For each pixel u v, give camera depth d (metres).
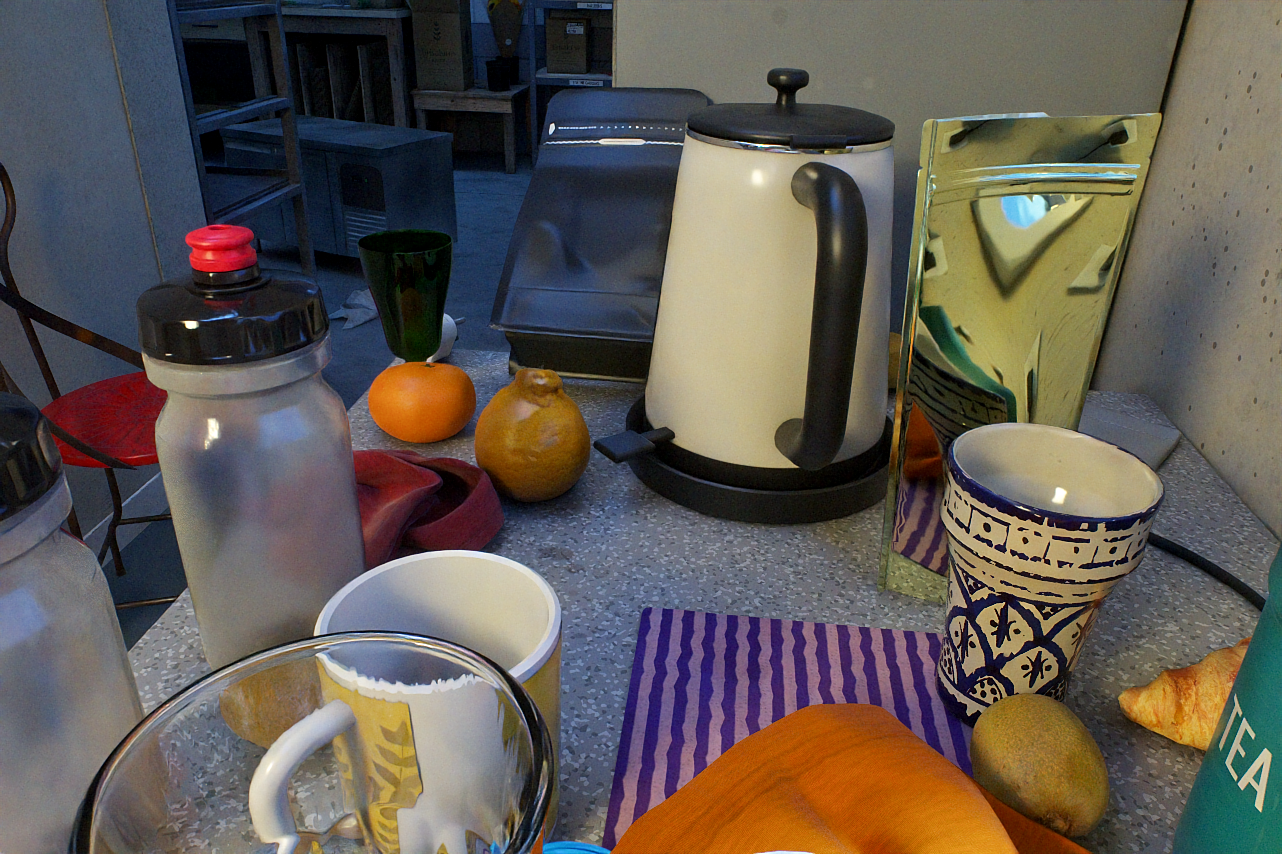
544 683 0.310
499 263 4.079
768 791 0.304
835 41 0.757
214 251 0.341
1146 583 0.513
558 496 0.580
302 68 5.588
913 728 0.410
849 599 0.493
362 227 3.734
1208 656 0.419
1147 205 0.788
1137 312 0.793
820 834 0.292
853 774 0.315
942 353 0.439
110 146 1.963
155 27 2.070
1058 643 0.375
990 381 0.443
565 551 0.527
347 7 5.423
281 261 4.028
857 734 0.330
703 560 0.522
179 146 2.189
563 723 0.409
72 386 1.901
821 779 0.315
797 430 0.515
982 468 0.411
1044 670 0.383
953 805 0.302
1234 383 0.633
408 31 6.064
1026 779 0.341
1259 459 0.597
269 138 3.761
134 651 0.443
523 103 6.185
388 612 0.352
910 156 0.790
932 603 0.492
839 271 0.442
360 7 5.326
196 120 2.360
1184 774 0.391
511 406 0.546
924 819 0.295
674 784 0.379
